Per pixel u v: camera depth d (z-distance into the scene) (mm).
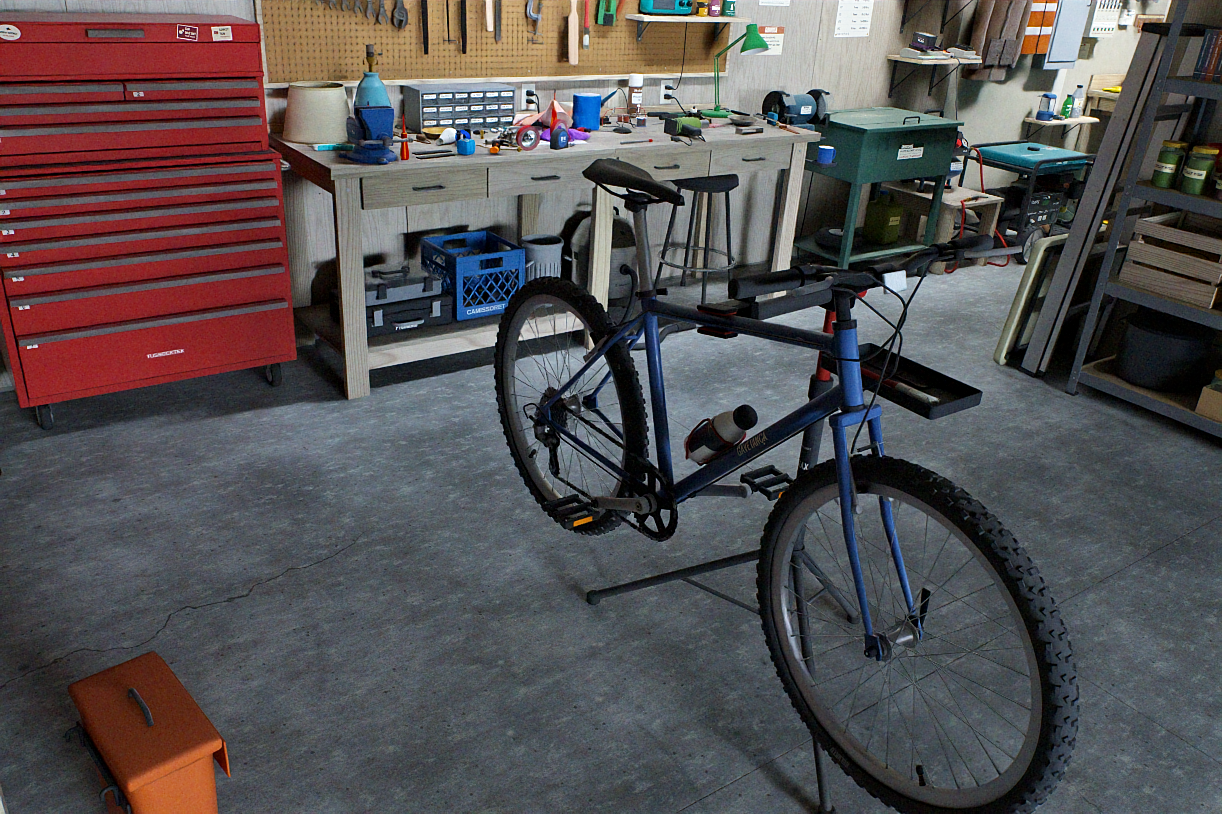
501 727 2273
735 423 1894
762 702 2400
